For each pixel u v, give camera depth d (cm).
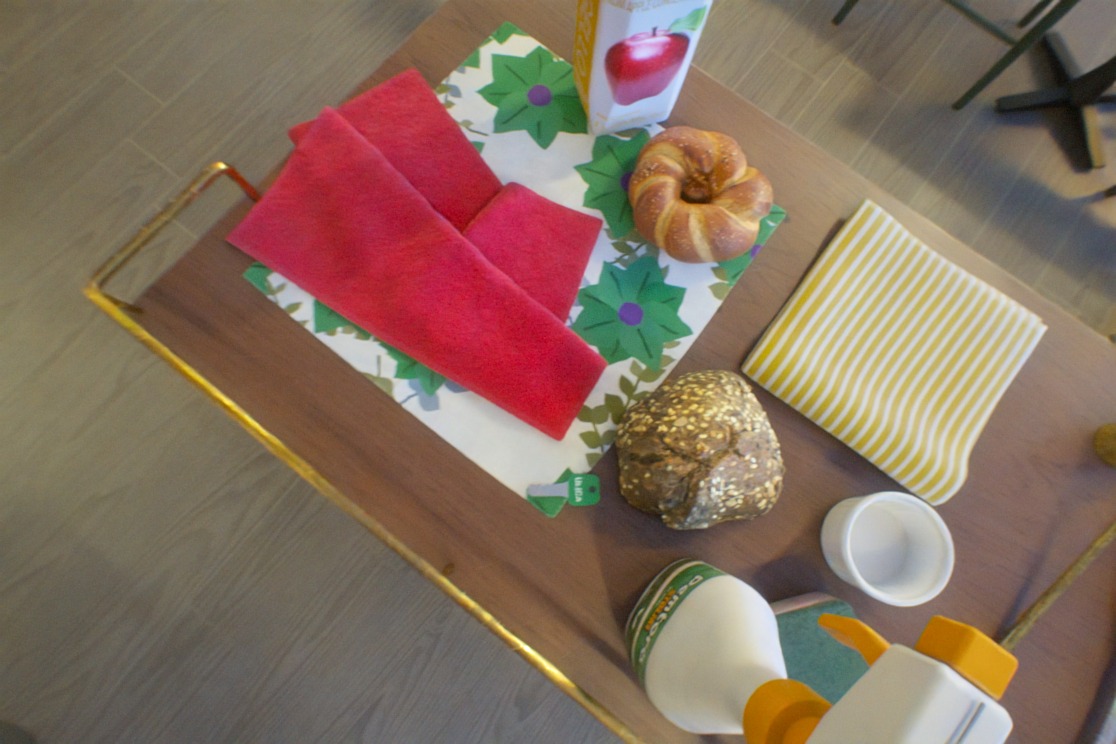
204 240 39.1
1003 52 154.2
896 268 39.8
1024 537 36.8
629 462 35.2
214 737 111.6
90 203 134.8
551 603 34.8
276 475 122.9
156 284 38.3
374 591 118.5
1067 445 38.2
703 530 36.1
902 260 39.9
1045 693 34.8
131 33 145.3
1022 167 146.6
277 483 122.5
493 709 114.5
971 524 36.8
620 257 39.9
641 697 33.9
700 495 33.5
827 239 40.9
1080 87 143.9
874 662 16.5
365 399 37.1
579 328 38.6
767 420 35.7
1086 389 39.1
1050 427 38.5
